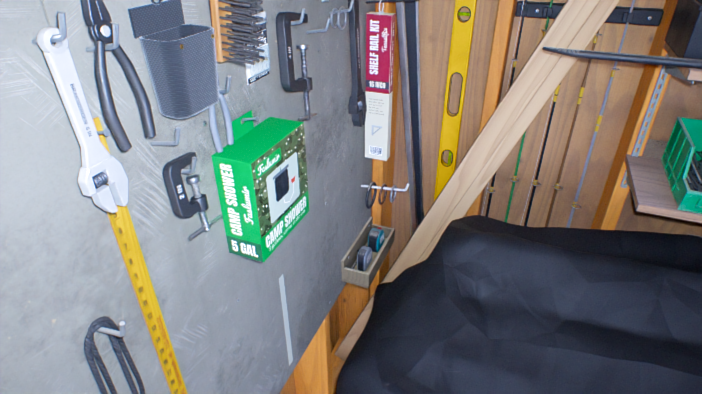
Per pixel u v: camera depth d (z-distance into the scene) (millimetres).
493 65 1272
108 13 471
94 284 561
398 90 1566
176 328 730
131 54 546
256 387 1046
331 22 1009
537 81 1214
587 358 880
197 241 736
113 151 549
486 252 1027
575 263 981
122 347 612
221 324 853
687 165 1006
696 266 1041
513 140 1304
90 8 452
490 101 1324
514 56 1369
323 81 1060
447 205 1473
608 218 1360
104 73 474
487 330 930
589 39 1128
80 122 463
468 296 993
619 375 869
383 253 1545
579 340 900
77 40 478
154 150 611
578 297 953
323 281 1324
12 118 433
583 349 886
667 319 911
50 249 497
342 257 1443
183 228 698
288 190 837
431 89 1519
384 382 1115
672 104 1271
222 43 629
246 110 793
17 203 453
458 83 1475
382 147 1388
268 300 1016
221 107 705
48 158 474
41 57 447
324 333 1470
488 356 958
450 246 1065
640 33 1219
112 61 523
